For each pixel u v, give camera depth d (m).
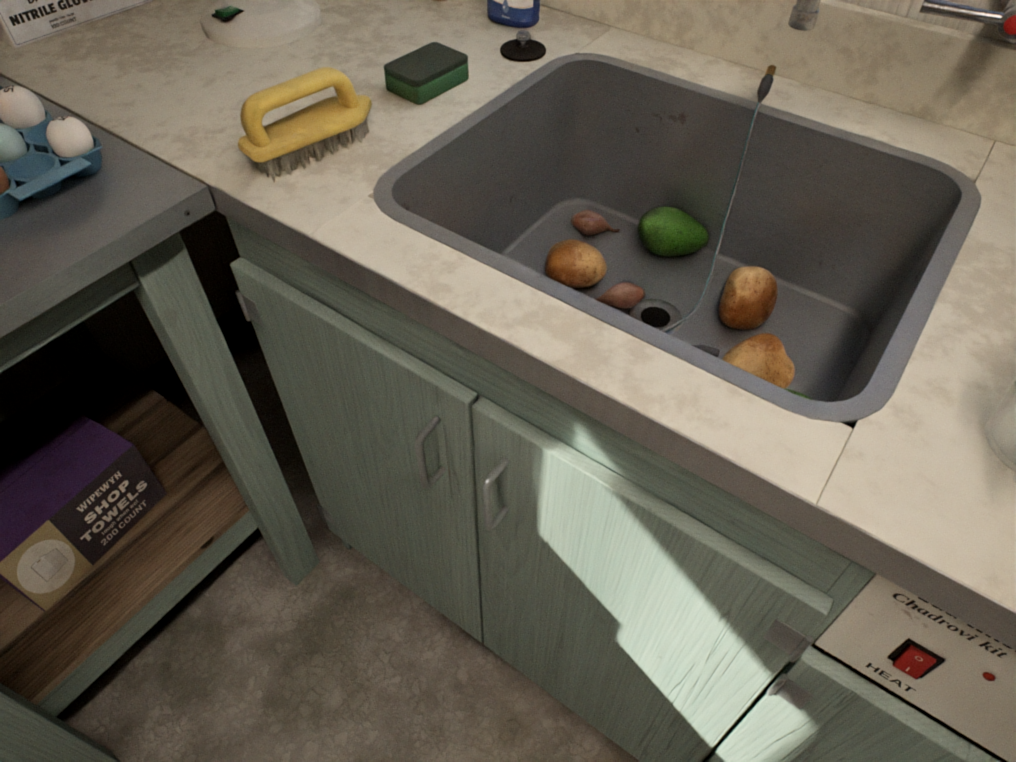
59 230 0.711
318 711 1.248
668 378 0.587
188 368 0.913
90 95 0.891
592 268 0.939
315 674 1.289
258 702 1.257
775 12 0.891
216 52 0.972
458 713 1.247
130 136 0.828
